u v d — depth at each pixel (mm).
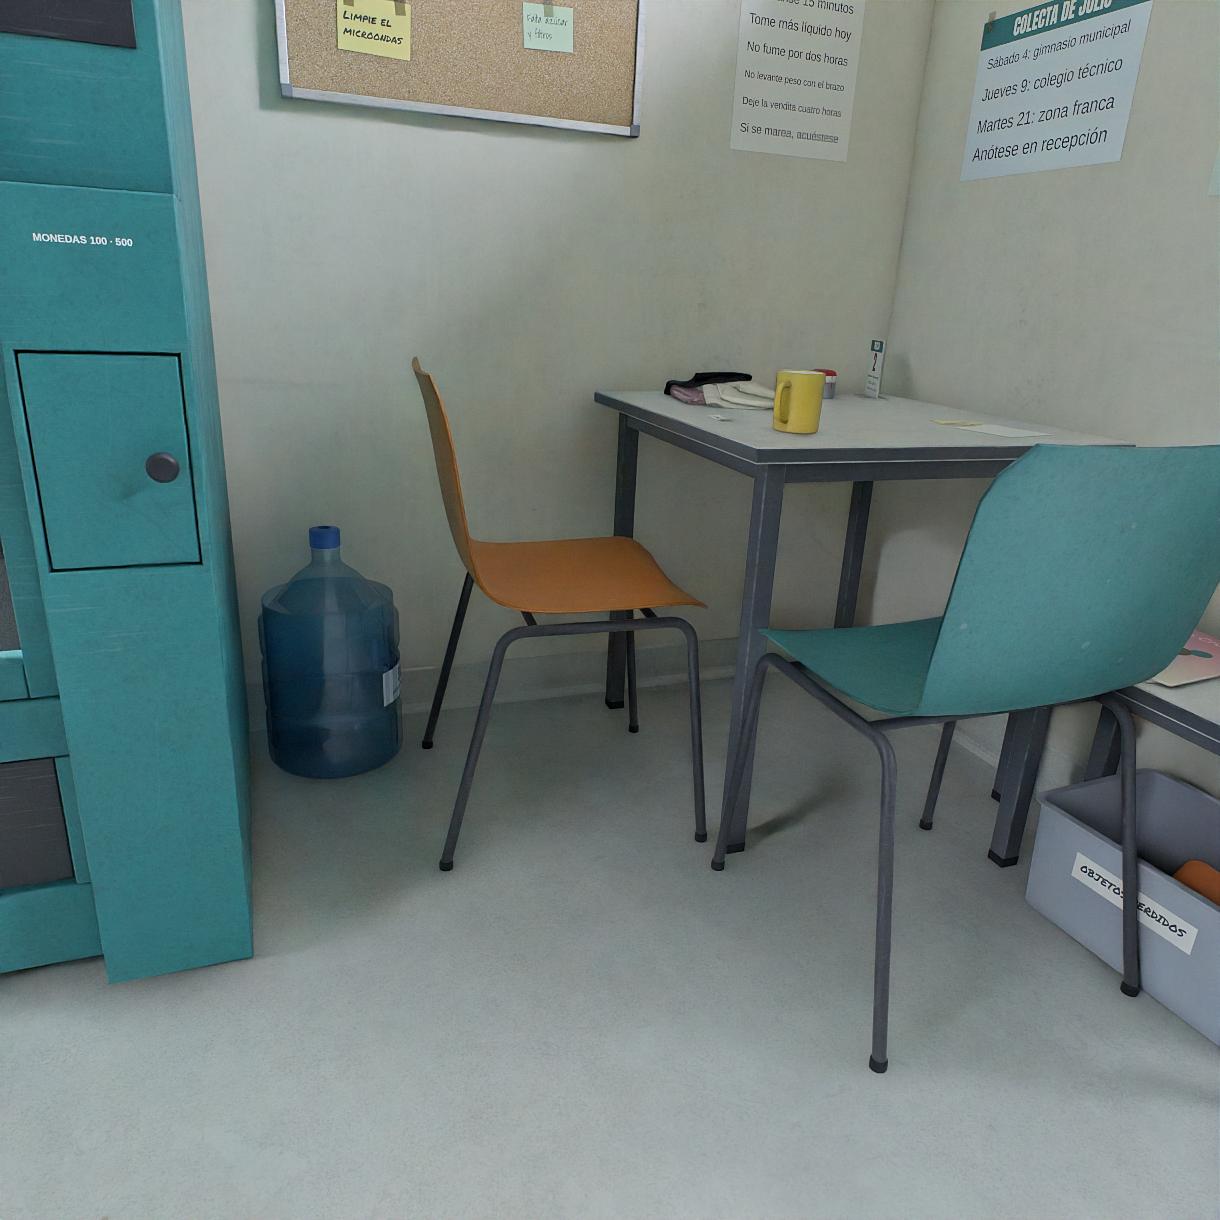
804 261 2144
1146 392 1639
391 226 1808
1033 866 1534
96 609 1058
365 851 1613
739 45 1930
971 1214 1020
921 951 1432
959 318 2053
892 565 2340
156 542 1057
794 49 1973
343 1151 1057
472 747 1520
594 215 1940
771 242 2100
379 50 1688
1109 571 1078
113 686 1093
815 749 2062
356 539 1986
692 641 1566
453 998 1291
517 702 2221
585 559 1799
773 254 2111
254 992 1284
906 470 1520
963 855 1690
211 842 1201
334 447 1907
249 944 1269
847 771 1972
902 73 2078
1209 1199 1051
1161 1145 1117
